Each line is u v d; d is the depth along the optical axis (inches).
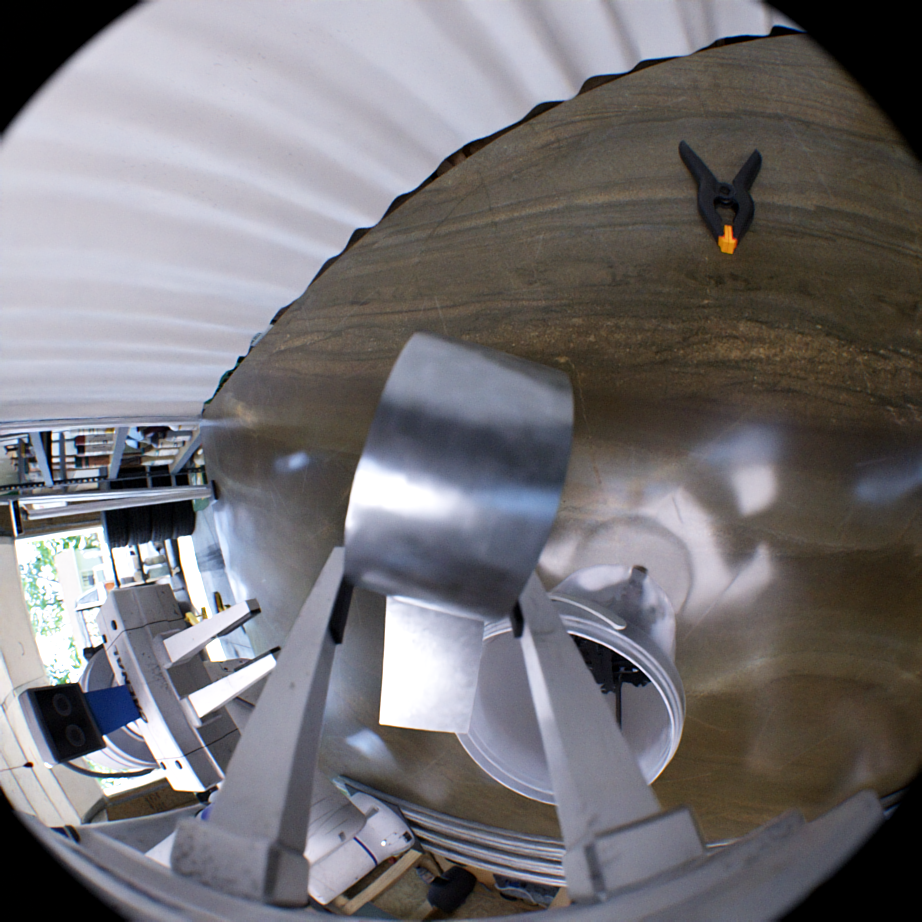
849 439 9.20
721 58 7.96
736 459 12.27
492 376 3.12
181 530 116.09
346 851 19.58
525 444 2.87
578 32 9.35
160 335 24.20
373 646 24.69
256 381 31.19
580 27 8.94
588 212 14.52
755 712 11.25
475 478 2.80
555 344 16.26
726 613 12.54
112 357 22.83
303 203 18.71
